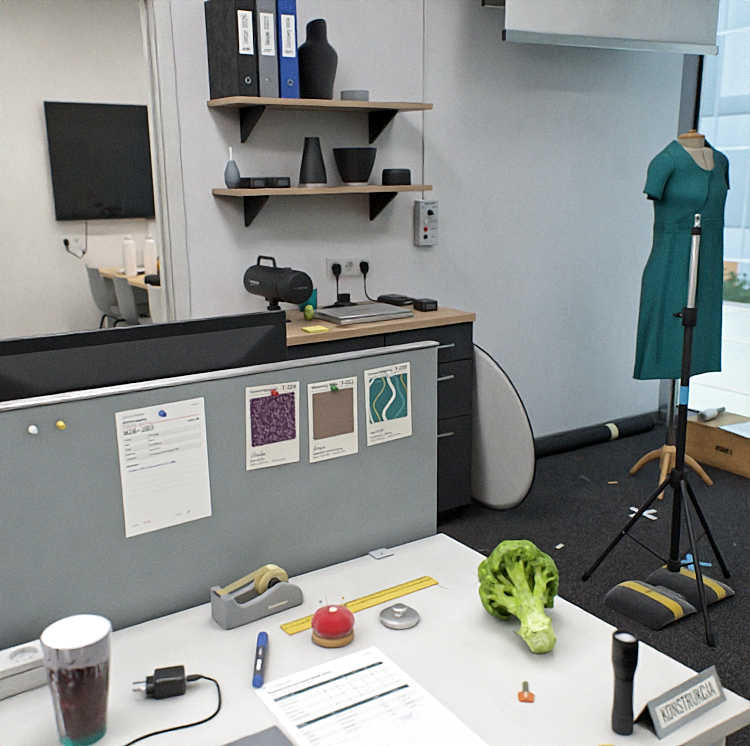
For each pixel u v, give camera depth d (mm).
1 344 1499
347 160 3549
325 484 1658
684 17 4265
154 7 3199
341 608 1435
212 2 3238
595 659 1374
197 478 1508
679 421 2971
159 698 1286
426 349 1733
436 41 3895
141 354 1624
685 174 3711
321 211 3730
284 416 1579
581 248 4621
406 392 1722
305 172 3482
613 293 4818
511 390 3511
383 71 3775
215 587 1496
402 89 3843
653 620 2925
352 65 3688
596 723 1222
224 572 1572
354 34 3668
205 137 3395
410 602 1550
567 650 1398
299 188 3363
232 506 1556
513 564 1434
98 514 1425
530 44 4187
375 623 1481
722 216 3803
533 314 4519
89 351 1578
